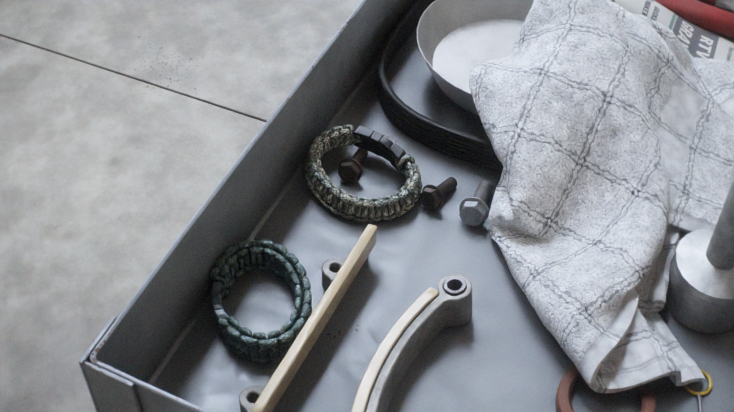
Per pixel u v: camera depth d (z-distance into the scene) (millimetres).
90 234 1719
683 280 605
